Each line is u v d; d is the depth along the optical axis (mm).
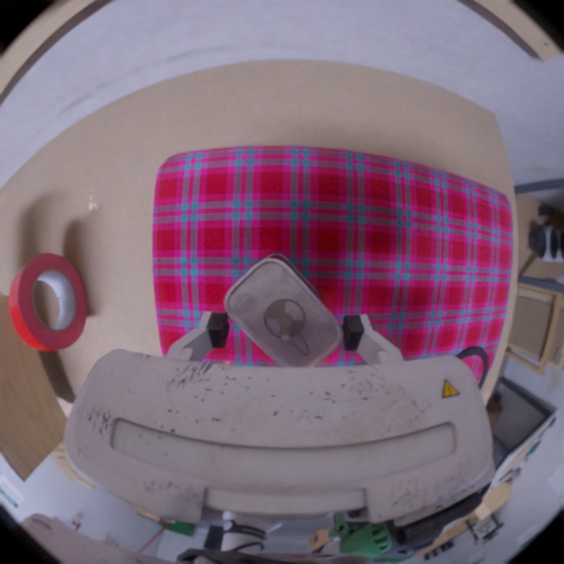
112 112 211
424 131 220
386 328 253
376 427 70
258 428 72
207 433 68
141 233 240
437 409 72
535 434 472
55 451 660
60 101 136
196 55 176
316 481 56
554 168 242
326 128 224
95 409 63
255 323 143
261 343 143
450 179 226
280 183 230
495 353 264
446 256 241
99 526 558
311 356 147
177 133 223
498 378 1246
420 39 121
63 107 153
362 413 76
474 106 206
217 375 91
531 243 546
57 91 112
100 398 69
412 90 210
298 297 141
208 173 228
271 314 142
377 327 253
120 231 240
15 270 245
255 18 125
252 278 139
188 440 67
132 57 136
